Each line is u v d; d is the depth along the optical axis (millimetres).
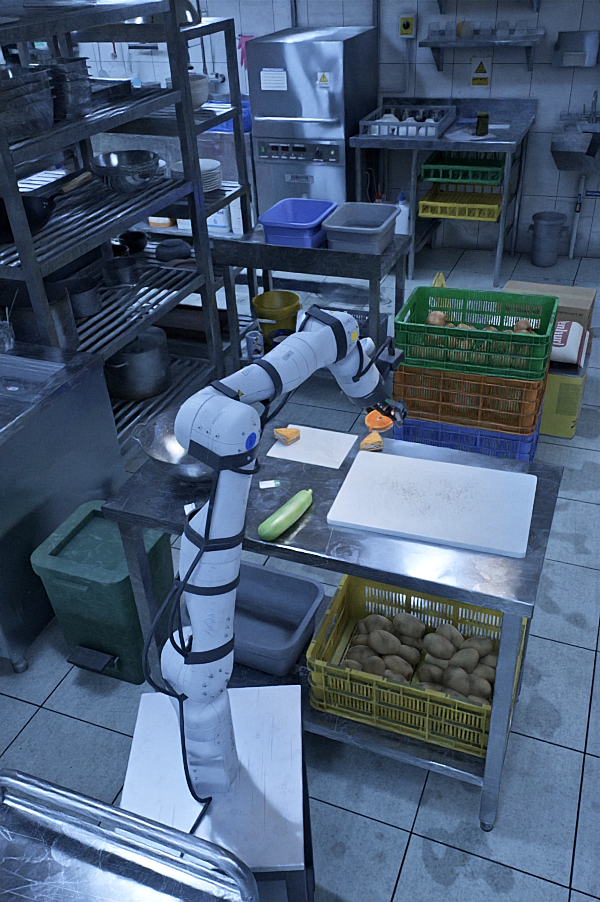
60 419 2503
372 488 1909
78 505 2670
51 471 2505
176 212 3661
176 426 1087
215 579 1157
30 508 2442
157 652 2215
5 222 2985
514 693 2130
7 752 2362
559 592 2795
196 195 3504
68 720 2444
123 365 3570
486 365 3081
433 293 3406
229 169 5339
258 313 4046
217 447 1059
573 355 3387
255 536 1802
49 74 2731
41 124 2644
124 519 1923
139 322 3260
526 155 5255
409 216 5169
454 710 2027
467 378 3150
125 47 5895
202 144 5317
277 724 1518
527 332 3152
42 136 2636
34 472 2430
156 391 3705
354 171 5168
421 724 2045
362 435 2139
